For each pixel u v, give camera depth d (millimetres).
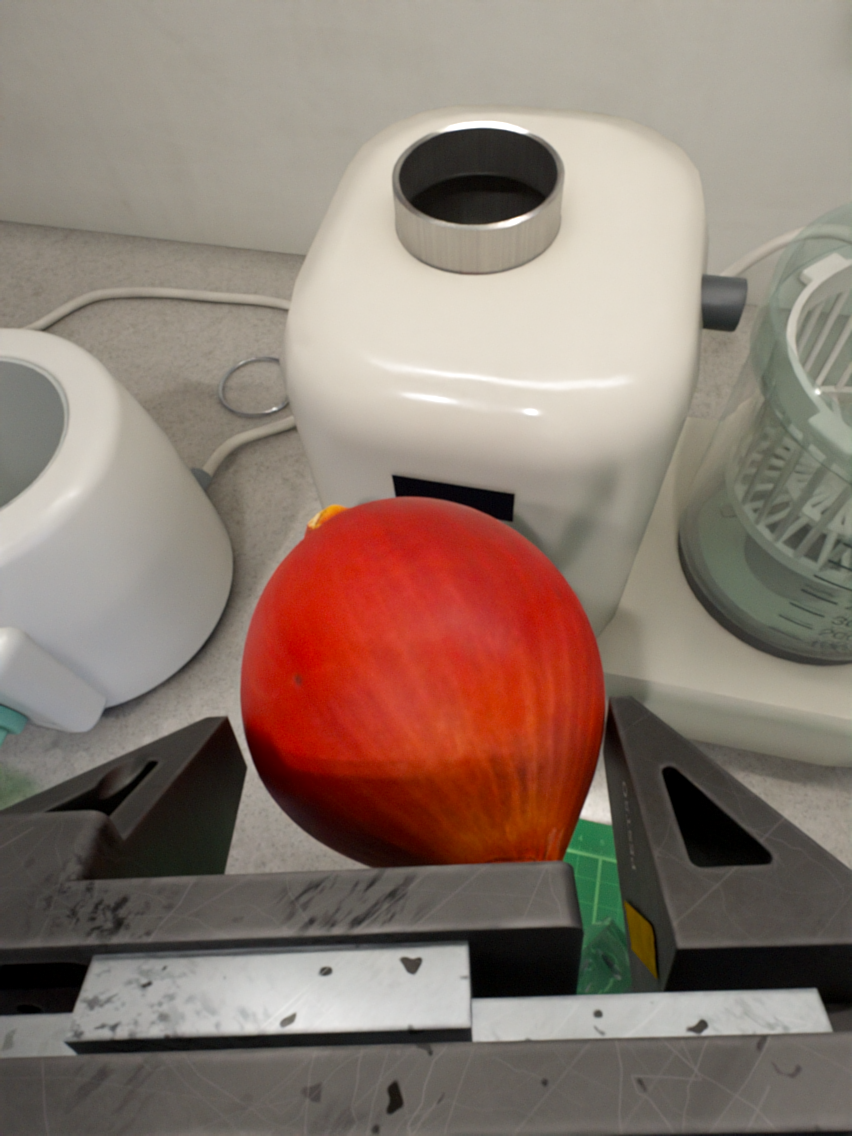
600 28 369
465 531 126
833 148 394
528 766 111
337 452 210
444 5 375
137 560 303
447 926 73
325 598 118
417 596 114
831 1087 61
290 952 75
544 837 113
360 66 411
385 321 198
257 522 427
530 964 78
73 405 288
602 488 201
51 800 104
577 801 119
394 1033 69
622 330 192
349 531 128
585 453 190
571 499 202
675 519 341
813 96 374
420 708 109
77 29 429
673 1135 59
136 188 519
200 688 378
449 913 74
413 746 109
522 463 192
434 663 110
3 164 527
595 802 341
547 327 193
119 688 347
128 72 445
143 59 436
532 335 192
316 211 502
